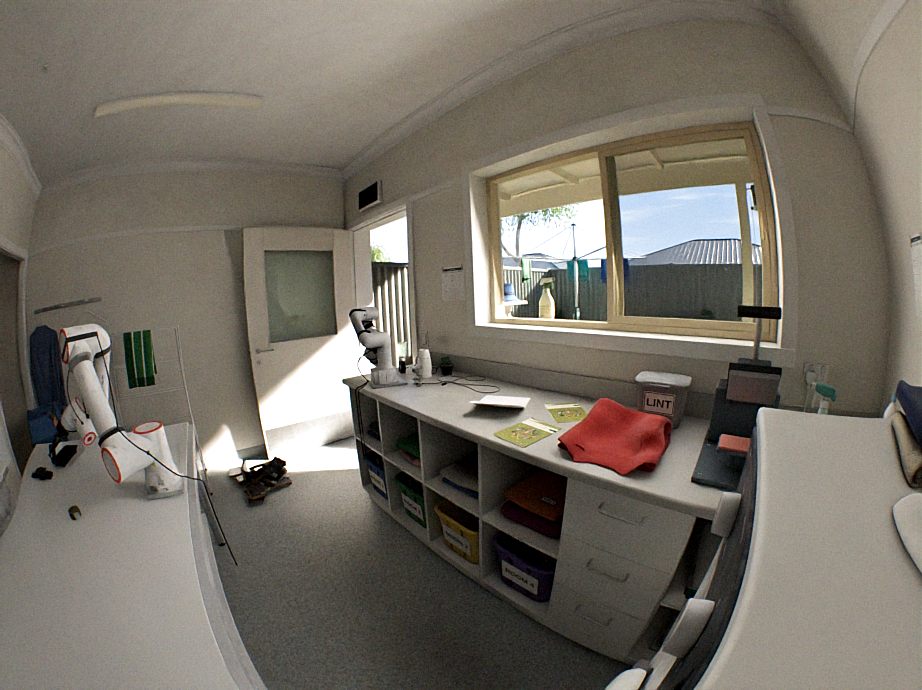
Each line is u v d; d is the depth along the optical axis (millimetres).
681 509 607
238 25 821
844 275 553
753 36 486
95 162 1268
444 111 1874
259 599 1114
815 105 405
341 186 3046
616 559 757
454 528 1391
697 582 609
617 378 1318
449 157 1908
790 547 85
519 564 1117
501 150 1591
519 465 1348
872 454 83
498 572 1293
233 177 2325
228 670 259
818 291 661
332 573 1385
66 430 622
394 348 3891
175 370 2146
